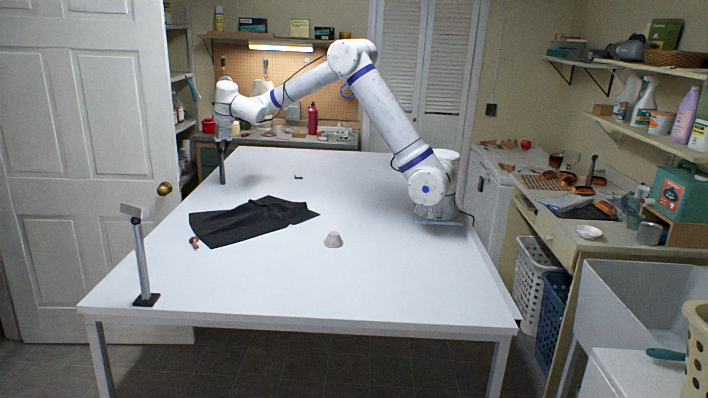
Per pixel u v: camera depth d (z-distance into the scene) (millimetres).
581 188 2498
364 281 1540
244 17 3577
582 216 2204
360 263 1655
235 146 3407
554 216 2196
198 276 1524
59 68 2005
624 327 1561
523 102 3712
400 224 1997
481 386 2367
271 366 2438
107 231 2294
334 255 1704
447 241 1858
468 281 1570
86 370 2352
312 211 2080
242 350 2545
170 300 1389
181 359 2458
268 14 3561
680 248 1921
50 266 2350
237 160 2793
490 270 1654
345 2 3506
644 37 2227
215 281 1500
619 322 1593
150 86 2048
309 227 1927
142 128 2121
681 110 1956
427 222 2011
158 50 1995
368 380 2372
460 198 4013
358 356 2540
